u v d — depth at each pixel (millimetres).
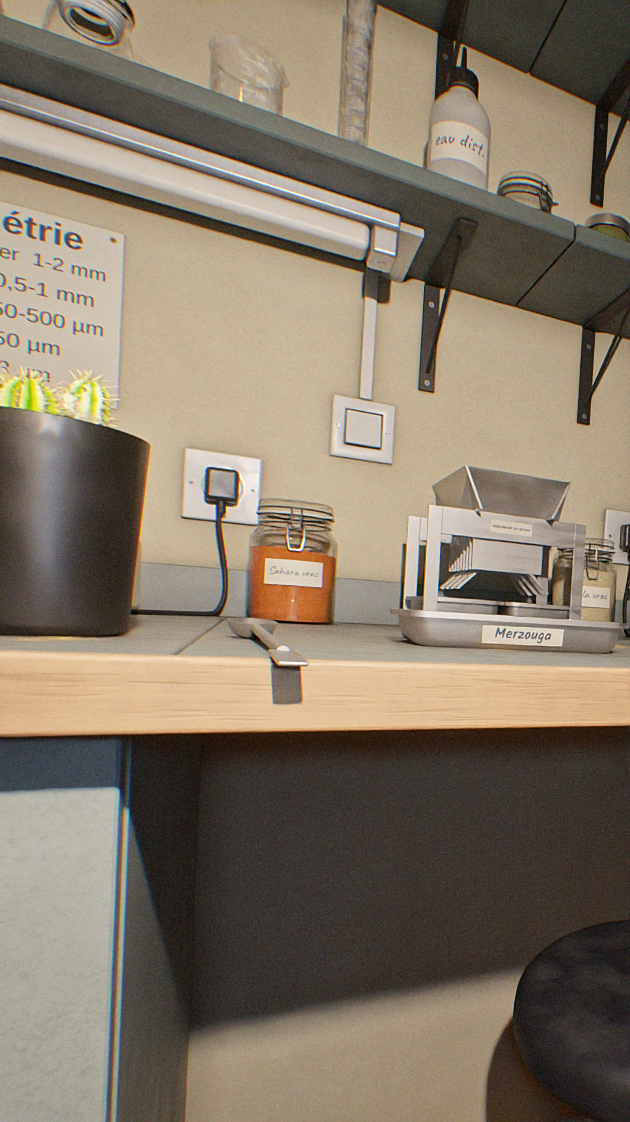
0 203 744
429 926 1011
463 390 994
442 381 979
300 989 931
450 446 989
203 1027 878
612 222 968
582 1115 1149
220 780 873
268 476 881
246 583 862
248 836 892
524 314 1031
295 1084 934
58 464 336
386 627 861
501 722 361
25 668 268
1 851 300
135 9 792
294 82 871
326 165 715
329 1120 958
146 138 677
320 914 938
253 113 665
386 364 942
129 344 805
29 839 304
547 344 1050
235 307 854
